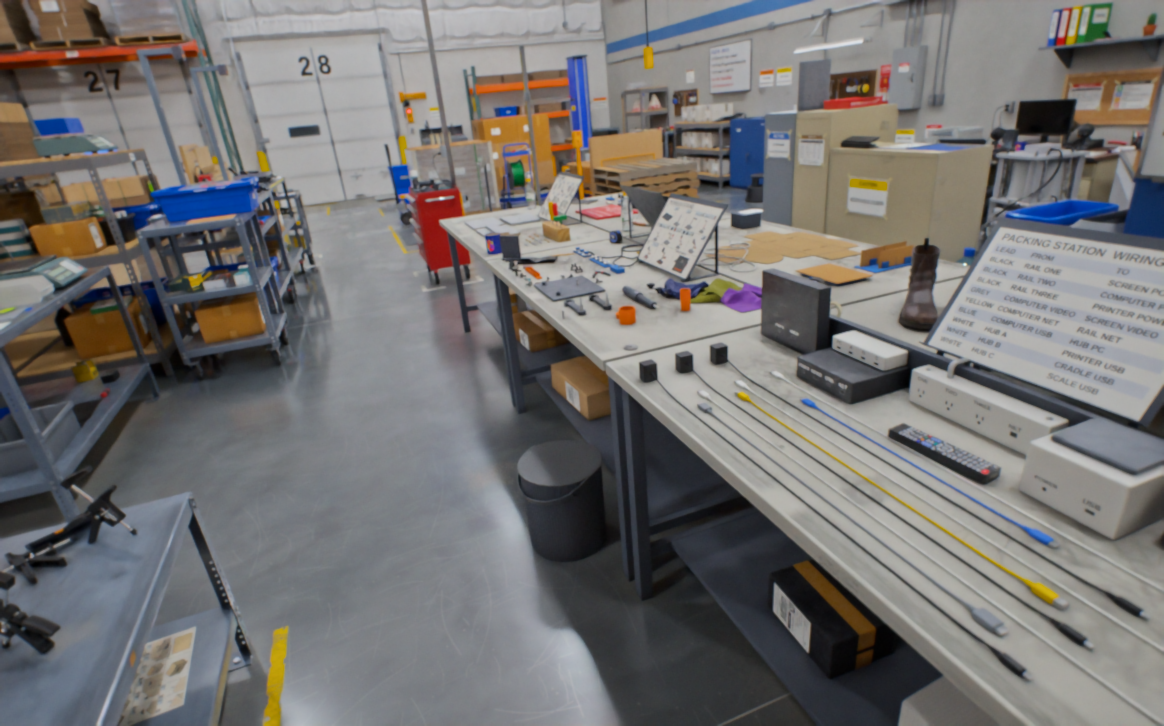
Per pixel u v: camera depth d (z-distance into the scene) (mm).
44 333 5056
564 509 2156
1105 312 1145
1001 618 828
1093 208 3485
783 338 1741
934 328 1417
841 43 7592
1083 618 816
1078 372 1146
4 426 2940
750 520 2068
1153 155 2719
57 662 1225
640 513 1911
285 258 6022
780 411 1403
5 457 2718
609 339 1922
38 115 11300
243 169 12305
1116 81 5334
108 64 11410
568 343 3744
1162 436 1177
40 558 1503
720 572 1859
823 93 4875
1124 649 768
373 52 12849
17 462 2743
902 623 846
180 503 1721
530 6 13626
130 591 1400
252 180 4254
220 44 11874
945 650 791
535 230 3718
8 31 9767
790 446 1265
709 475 2330
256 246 4699
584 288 2428
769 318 1783
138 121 11848
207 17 11672
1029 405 1178
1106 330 1133
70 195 9451
